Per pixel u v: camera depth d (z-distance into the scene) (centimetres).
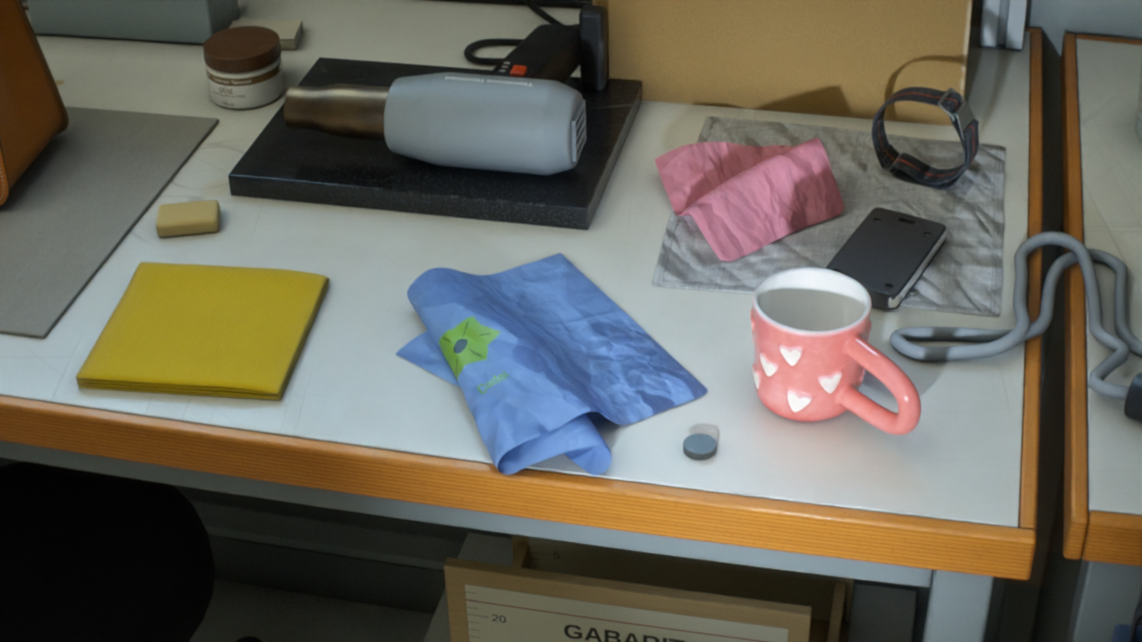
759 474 112.6
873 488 111.1
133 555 167.4
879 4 147.0
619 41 153.7
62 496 175.0
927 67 148.6
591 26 149.7
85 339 127.4
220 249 137.2
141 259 136.3
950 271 131.4
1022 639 201.0
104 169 147.7
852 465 113.0
